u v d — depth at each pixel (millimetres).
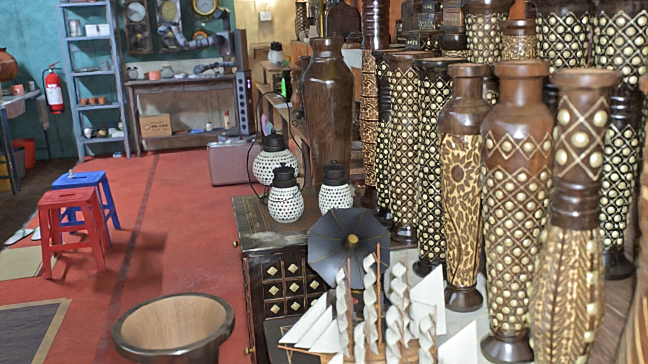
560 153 771
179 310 1079
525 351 1023
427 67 1231
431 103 1265
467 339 911
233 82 5783
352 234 1270
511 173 913
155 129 5758
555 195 797
